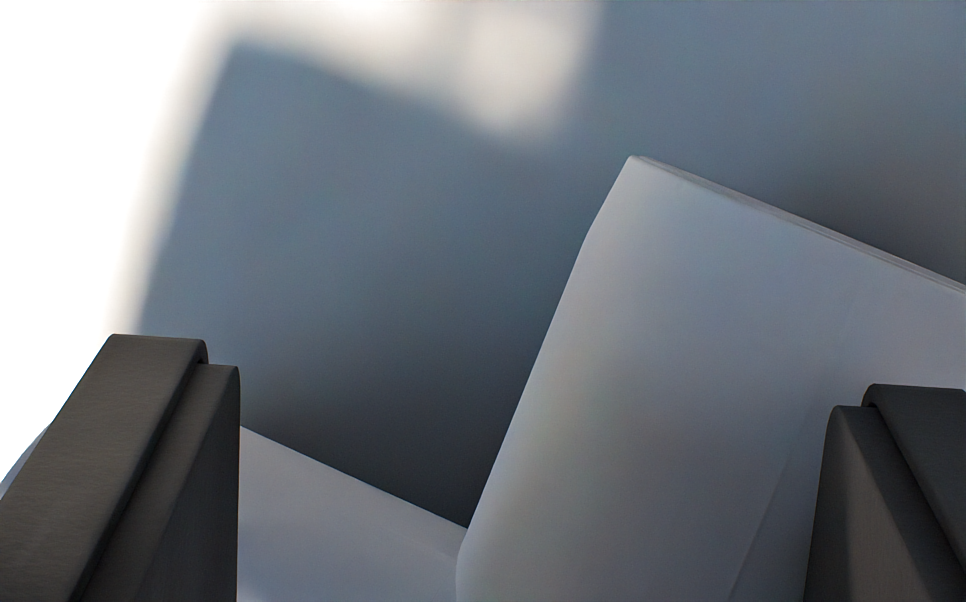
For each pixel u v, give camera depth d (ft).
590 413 0.374
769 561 0.352
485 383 0.488
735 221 0.359
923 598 0.253
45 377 0.515
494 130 0.484
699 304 0.359
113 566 0.243
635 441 0.364
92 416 0.283
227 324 0.503
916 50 0.460
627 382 0.368
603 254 0.386
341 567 0.399
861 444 0.304
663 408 0.361
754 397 0.352
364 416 0.496
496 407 0.488
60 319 0.514
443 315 0.490
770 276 0.353
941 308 0.347
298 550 0.401
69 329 0.513
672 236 0.368
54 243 0.513
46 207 0.513
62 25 0.509
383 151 0.491
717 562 0.354
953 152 0.460
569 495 0.373
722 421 0.354
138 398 0.292
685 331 0.360
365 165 0.492
